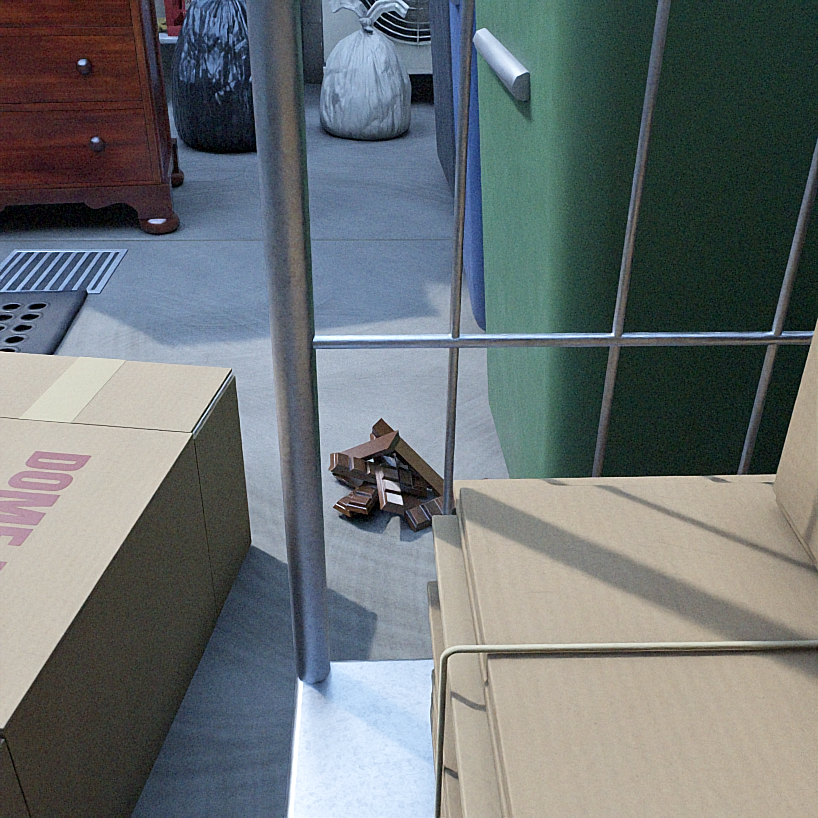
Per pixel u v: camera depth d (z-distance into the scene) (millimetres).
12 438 761
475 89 1196
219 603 885
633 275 640
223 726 775
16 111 1690
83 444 754
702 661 363
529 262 755
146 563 691
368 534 1007
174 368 874
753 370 692
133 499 688
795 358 689
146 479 712
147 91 1713
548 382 723
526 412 847
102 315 1502
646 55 557
